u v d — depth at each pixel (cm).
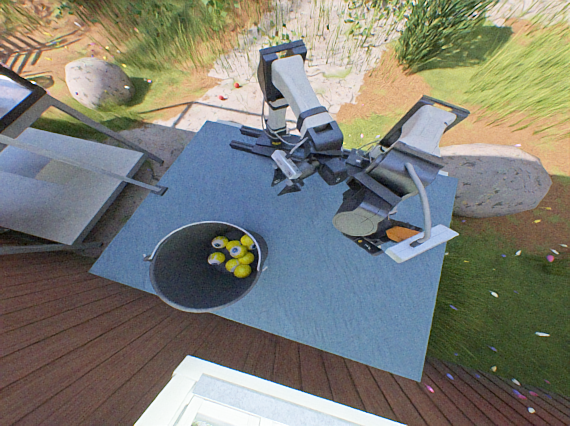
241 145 76.3
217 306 37.4
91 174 138.7
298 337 57.4
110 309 86.8
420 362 55.4
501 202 118.9
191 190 73.8
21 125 83.8
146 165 167.7
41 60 213.0
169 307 102.3
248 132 79.3
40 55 215.8
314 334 57.7
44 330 67.3
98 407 48.1
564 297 132.9
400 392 81.8
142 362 63.5
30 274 100.1
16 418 41.6
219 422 52.1
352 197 22.4
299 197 72.9
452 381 98.8
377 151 50.4
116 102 172.8
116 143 175.5
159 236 67.7
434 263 64.9
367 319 59.1
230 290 47.1
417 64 189.2
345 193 27.3
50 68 208.7
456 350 122.2
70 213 128.6
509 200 116.3
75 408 46.8
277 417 56.1
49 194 133.3
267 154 74.2
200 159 78.5
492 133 180.8
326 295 61.4
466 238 144.0
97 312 82.6
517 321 127.9
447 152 135.8
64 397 48.5
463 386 98.2
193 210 71.0
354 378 82.1
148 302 101.9
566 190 160.9
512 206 119.8
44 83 201.0
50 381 51.4
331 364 88.8
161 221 69.5
